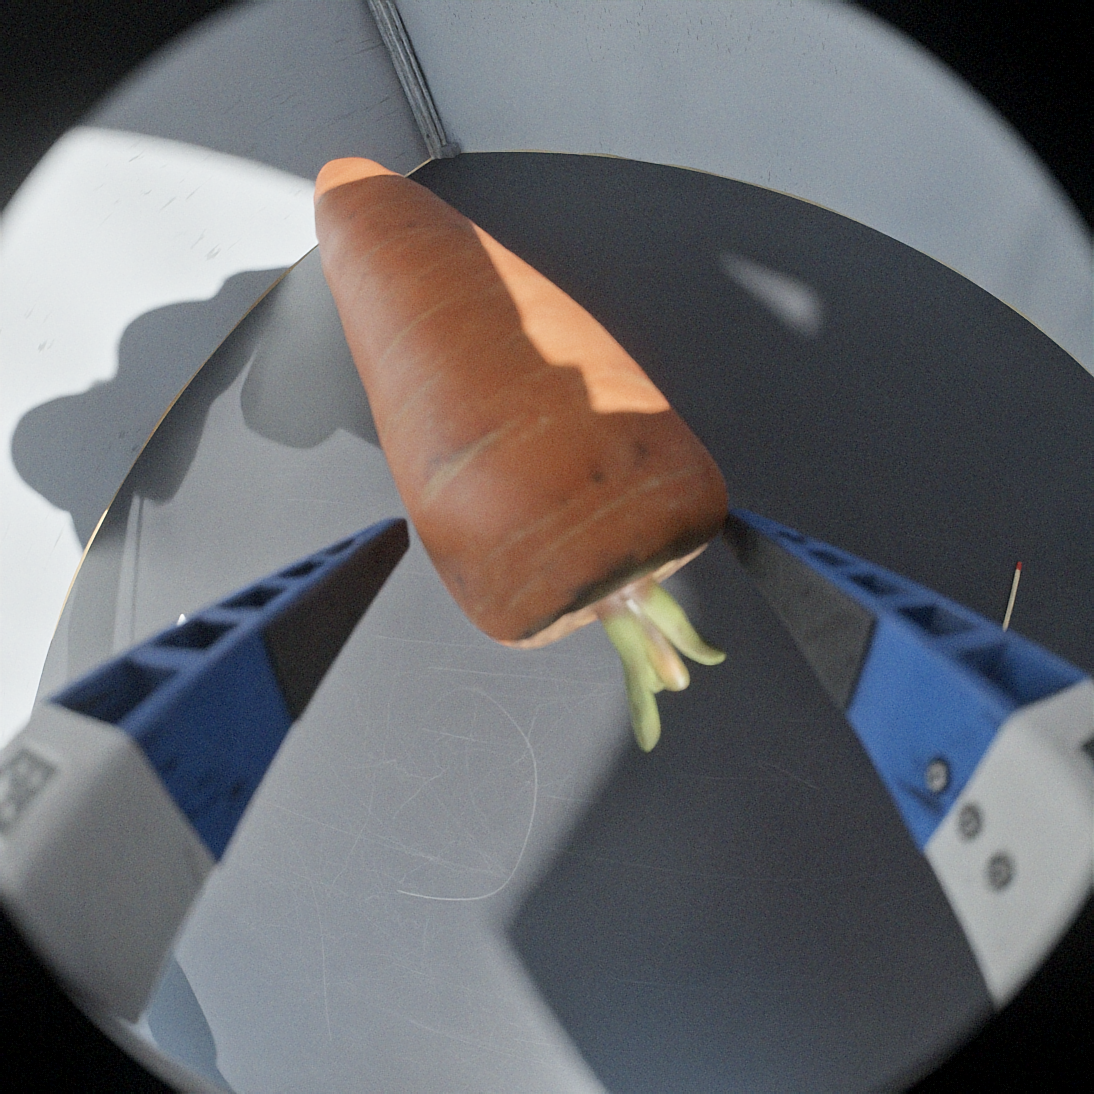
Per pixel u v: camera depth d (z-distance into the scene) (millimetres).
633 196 333
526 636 81
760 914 152
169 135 187
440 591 232
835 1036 110
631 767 188
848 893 144
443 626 226
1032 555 170
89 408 277
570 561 69
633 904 165
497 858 183
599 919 165
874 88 152
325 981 166
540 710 204
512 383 74
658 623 85
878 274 259
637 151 353
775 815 167
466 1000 157
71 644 290
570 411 70
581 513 68
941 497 196
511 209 353
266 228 350
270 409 313
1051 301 184
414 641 226
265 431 305
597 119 338
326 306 349
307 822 202
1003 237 180
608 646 208
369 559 78
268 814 207
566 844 181
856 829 155
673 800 179
